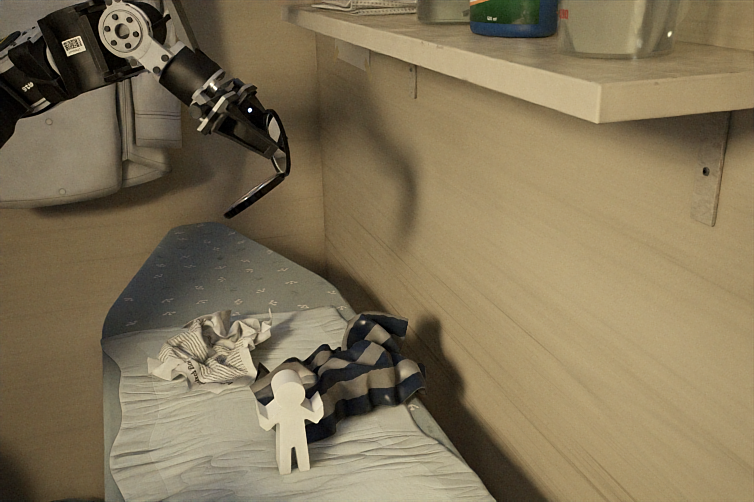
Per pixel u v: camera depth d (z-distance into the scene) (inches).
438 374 47.94
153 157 58.41
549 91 18.71
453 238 42.89
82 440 70.67
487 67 21.60
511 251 36.50
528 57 21.16
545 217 33.11
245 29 63.52
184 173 65.73
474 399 43.06
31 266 64.28
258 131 33.19
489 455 42.12
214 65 33.69
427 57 25.56
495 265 38.32
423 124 44.90
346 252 65.00
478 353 41.71
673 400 26.63
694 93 17.60
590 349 31.13
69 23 34.13
